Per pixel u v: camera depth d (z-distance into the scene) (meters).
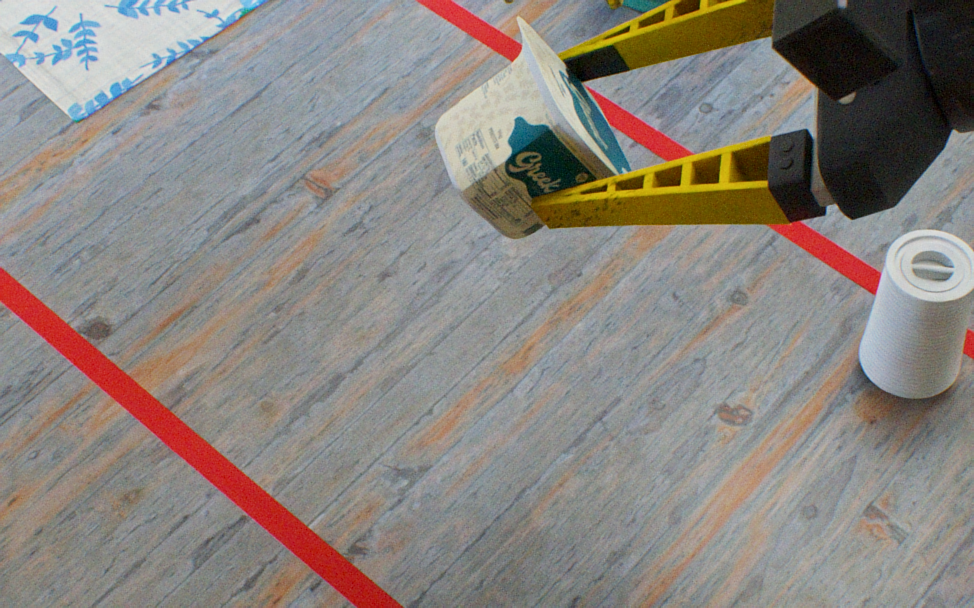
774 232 0.836
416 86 0.902
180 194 0.858
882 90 0.488
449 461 0.759
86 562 0.731
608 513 0.741
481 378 0.786
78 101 0.898
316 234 0.841
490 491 0.749
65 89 0.904
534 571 0.725
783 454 0.758
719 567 0.724
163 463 0.761
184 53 0.919
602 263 0.826
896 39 0.437
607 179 0.543
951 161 0.863
